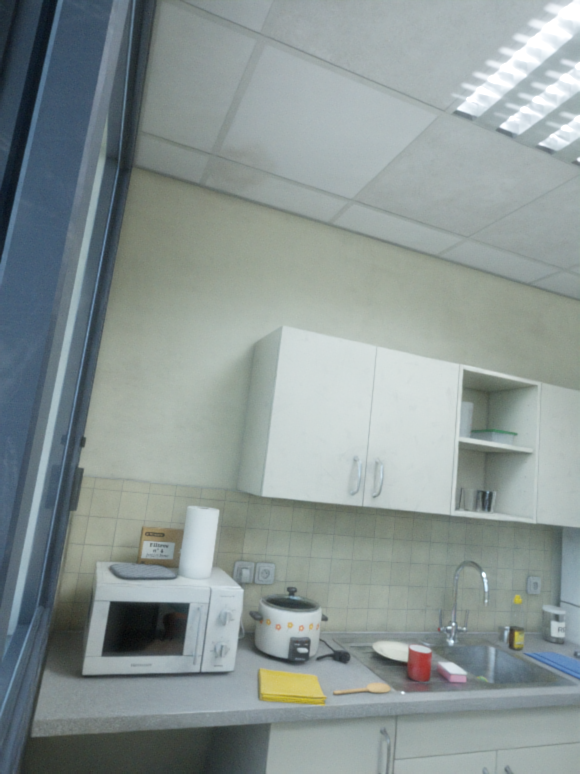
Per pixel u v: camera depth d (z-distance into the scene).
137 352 1.985
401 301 2.452
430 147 1.735
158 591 1.529
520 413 2.329
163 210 2.084
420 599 2.299
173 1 1.291
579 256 2.371
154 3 0.962
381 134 1.698
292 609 1.775
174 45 1.433
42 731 1.203
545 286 2.748
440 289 2.544
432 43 1.327
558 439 2.270
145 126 1.802
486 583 2.068
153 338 2.013
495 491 2.393
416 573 2.307
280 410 1.815
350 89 1.518
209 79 1.544
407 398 2.011
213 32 1.374
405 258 2.489
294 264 2.270
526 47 1.326
